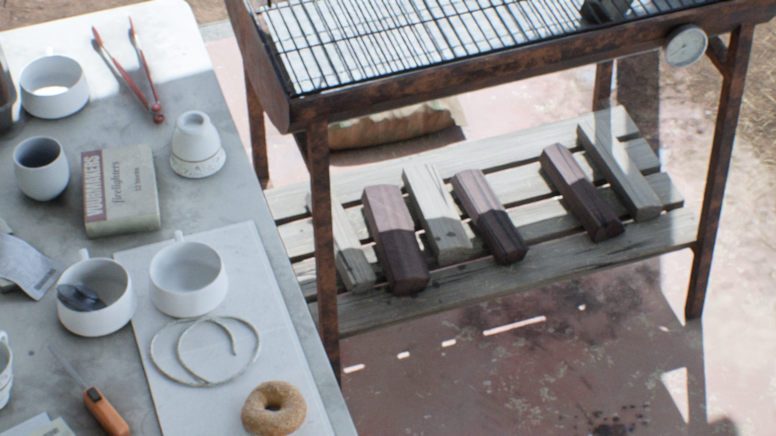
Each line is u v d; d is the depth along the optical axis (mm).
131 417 2088
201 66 2617
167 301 2190
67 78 2590
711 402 3045
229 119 2519
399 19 2826
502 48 2579
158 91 2572
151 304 2229
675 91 3716
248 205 2376
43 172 2334
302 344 2175
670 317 3204
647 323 3193
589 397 3058
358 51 2761
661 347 3147
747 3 2619
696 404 3042
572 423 3013
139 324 2202
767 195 3457
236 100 3715
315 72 2721
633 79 3750
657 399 3052
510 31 2610
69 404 2105
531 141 3284
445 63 2558
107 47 2657
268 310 2217
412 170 3155
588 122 3262
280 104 2524
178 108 2540
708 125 3627
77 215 2366
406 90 2516
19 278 2249
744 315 3205
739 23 2678
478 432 3001
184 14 2720
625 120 3328
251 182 2412
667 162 3539
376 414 3035
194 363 2149
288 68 2730
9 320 2215
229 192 2397
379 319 2933
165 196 2393
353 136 3546
